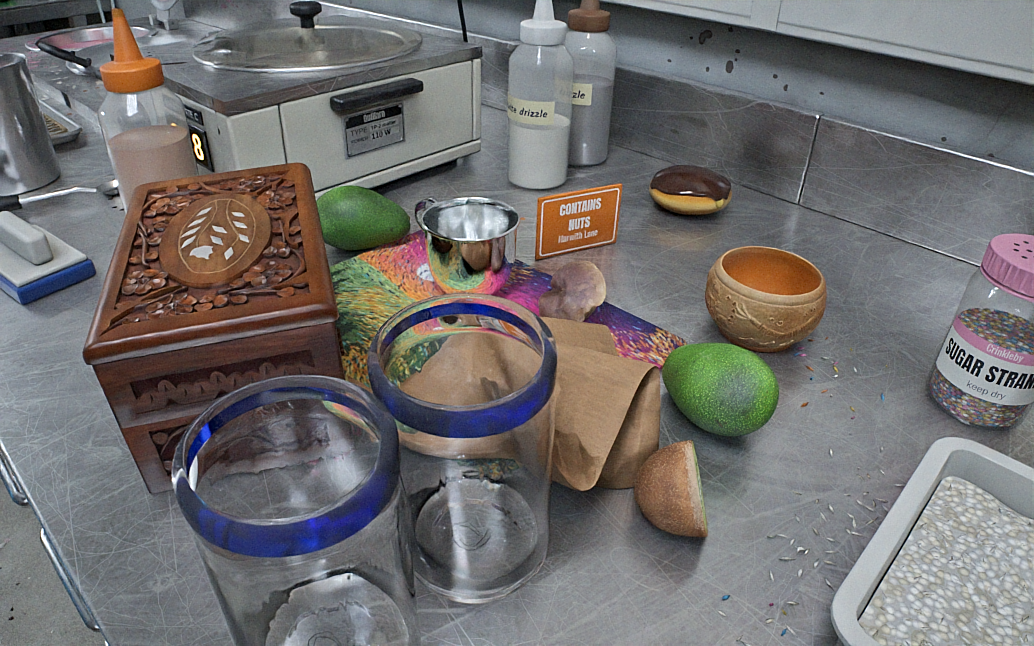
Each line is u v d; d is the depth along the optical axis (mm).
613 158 839
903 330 540
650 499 355
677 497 345
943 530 345
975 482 372
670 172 704
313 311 352
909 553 335
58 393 453
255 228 420
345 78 639
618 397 365
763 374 399
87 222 671
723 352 414
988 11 528
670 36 783
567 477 373
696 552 360
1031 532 342
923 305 573
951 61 560
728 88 760
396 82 674
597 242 642
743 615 329
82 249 624
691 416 420
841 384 481
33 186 732
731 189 770
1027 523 349
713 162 790
